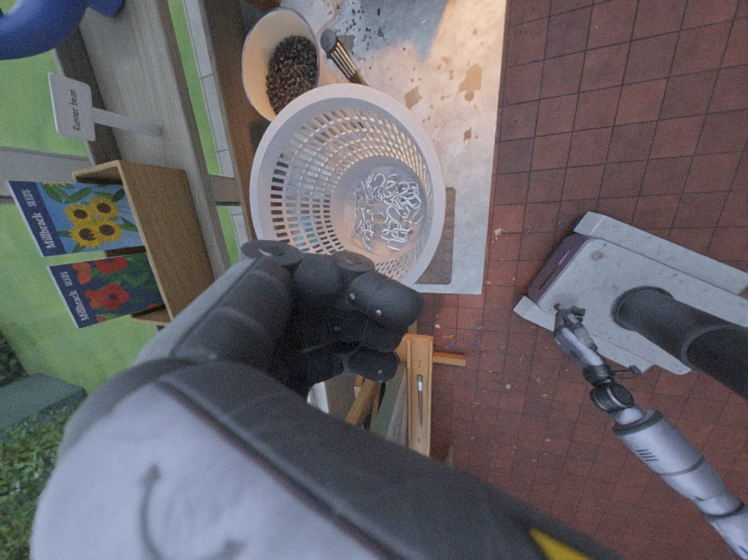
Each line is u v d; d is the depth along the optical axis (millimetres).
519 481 1761
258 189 359
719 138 924
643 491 1479
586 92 1008
